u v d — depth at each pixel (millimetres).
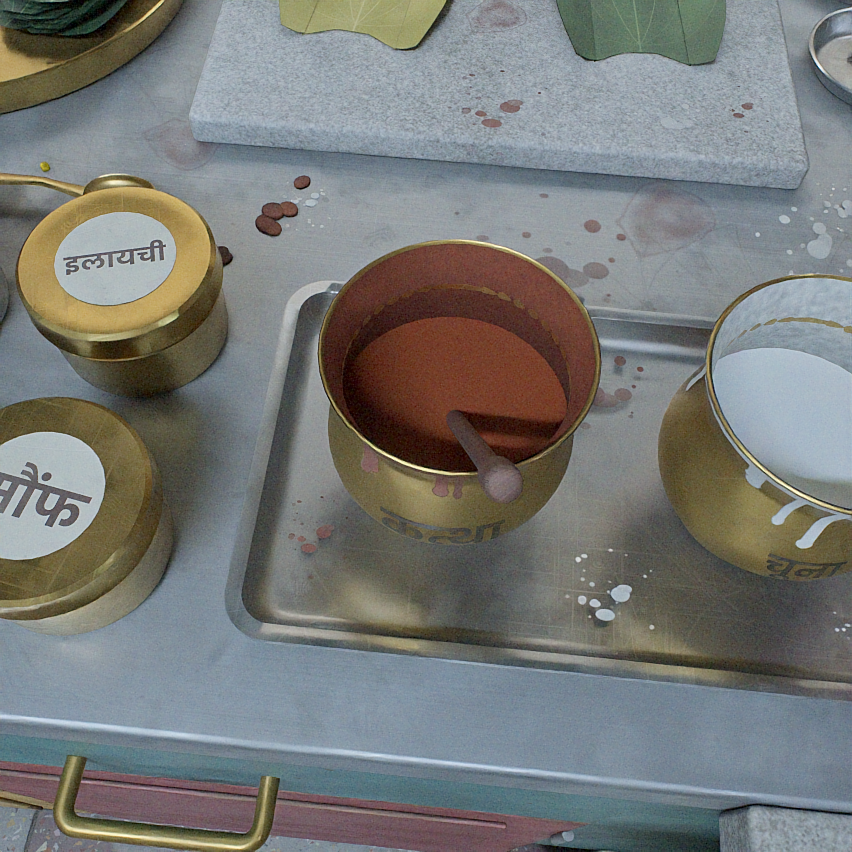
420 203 475
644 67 506
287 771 402
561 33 518
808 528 307
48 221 385
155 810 737
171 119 500
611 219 474
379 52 505
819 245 469
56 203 466
